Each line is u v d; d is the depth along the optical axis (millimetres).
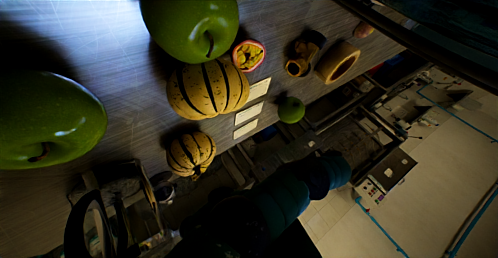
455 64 121
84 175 295
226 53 275
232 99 221
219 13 140
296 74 360
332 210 2338
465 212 2571
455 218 2511
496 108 3485
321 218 2272
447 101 3487
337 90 3400
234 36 167
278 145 2720
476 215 2513
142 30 187
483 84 150
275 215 50
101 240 259
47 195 294
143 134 306
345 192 2480
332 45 465
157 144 351
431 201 2582
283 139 2785
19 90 132
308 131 2184
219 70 206
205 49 160
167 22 133
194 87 194
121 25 175
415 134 3156
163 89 258
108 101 226
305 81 544
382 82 3766
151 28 141
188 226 69
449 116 3463
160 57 219
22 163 148
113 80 209
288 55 380
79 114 150
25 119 131
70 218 232
